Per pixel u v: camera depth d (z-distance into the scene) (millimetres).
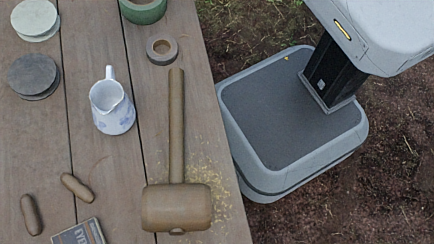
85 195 695
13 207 701
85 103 784
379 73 709
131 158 748
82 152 746
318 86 1378
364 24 657
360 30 665
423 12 671
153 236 698
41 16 823
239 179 1433
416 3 678
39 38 826
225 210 723
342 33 707
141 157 750
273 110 1392
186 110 792
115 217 706
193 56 840
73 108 779
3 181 717
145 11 821
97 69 814
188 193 654
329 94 1341
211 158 758
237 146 1368
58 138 754
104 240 677
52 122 765
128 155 750
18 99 778
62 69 811
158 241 695
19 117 764
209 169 750
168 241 696
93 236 669
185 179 740
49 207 705
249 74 1440
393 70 694
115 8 873
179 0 893
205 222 651
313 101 1415
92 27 851
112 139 760
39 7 831
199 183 679
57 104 780
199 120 786
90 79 805
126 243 690
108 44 838
